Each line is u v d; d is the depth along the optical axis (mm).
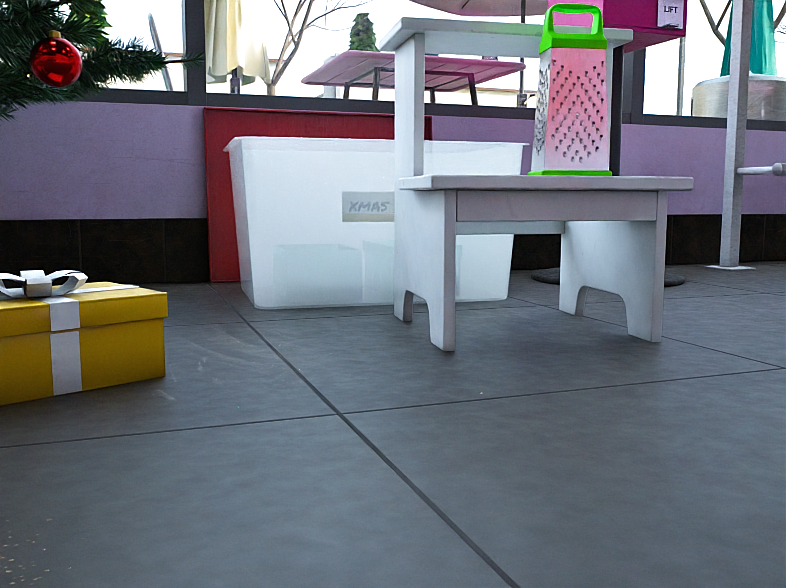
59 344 823
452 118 2147
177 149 1899
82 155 1825
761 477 588
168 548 468
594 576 434
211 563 449
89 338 847
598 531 493
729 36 6920
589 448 657
